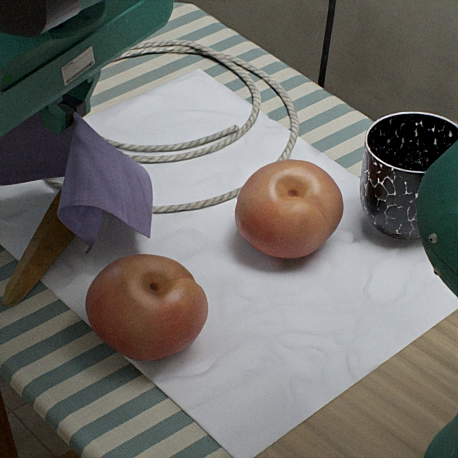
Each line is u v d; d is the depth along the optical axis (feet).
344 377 2.785
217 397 2.744
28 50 2.457
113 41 2.750
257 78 3.596
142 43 3.681
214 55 3.631
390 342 2.860
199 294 2.717
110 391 2.767
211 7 4.482
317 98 3.530
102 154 2.836
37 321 2.917
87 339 2.877
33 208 3.182
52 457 5.911
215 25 3.787
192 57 3.669
